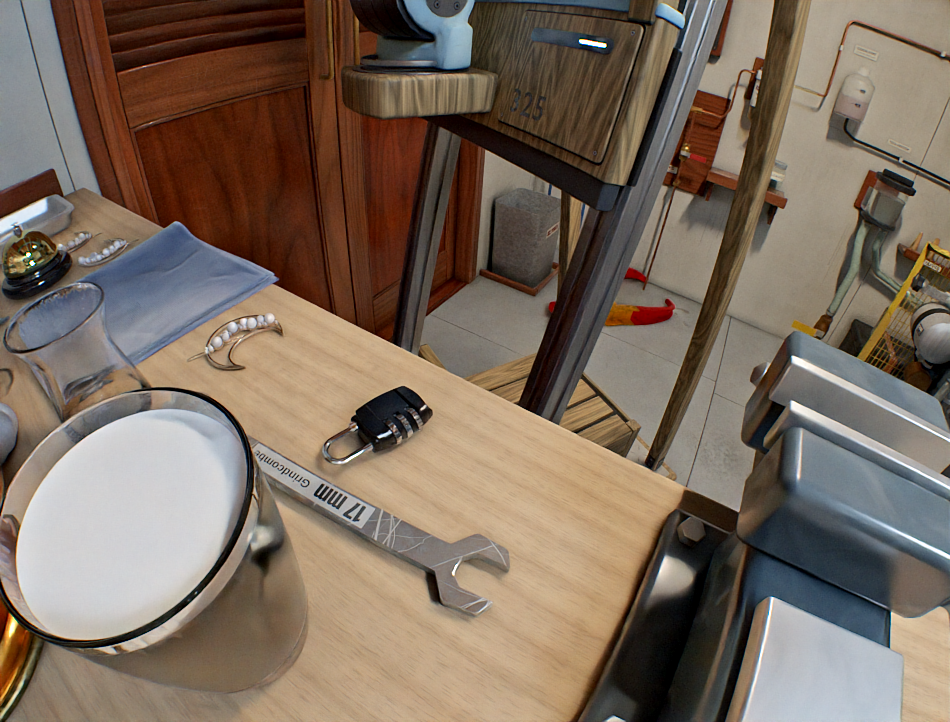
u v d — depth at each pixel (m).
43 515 0.094
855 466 0.127
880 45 1.063
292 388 0.277
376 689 0.156
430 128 0.731
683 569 0.189
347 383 0.284
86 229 0.449
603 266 0.476
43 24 0.417
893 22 0.991
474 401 0.279
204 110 0.805
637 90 0.346
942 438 0.136
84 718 0.122
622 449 1.062
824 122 1.341
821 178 1.462
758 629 0.116
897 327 1.546
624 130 0.369
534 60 0.436
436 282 1.967
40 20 0.411
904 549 0.106
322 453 0.232
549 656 0.170
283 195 1.101
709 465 1.355
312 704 0.148
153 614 0.083
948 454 0.136
